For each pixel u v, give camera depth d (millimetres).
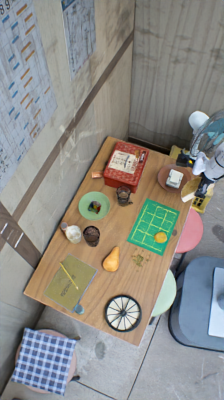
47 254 1338
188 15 1261
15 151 860
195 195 1128
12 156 855
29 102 831
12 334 1382
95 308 1228
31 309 1532
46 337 1295
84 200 1430
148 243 1349
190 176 1480
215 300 1465
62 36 856
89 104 1274
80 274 1283
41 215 1227
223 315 1429
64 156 1232
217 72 1458
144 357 1629
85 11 915
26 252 1208
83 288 1255
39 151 1008
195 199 2067
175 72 1573
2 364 1386
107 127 1656
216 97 1597
